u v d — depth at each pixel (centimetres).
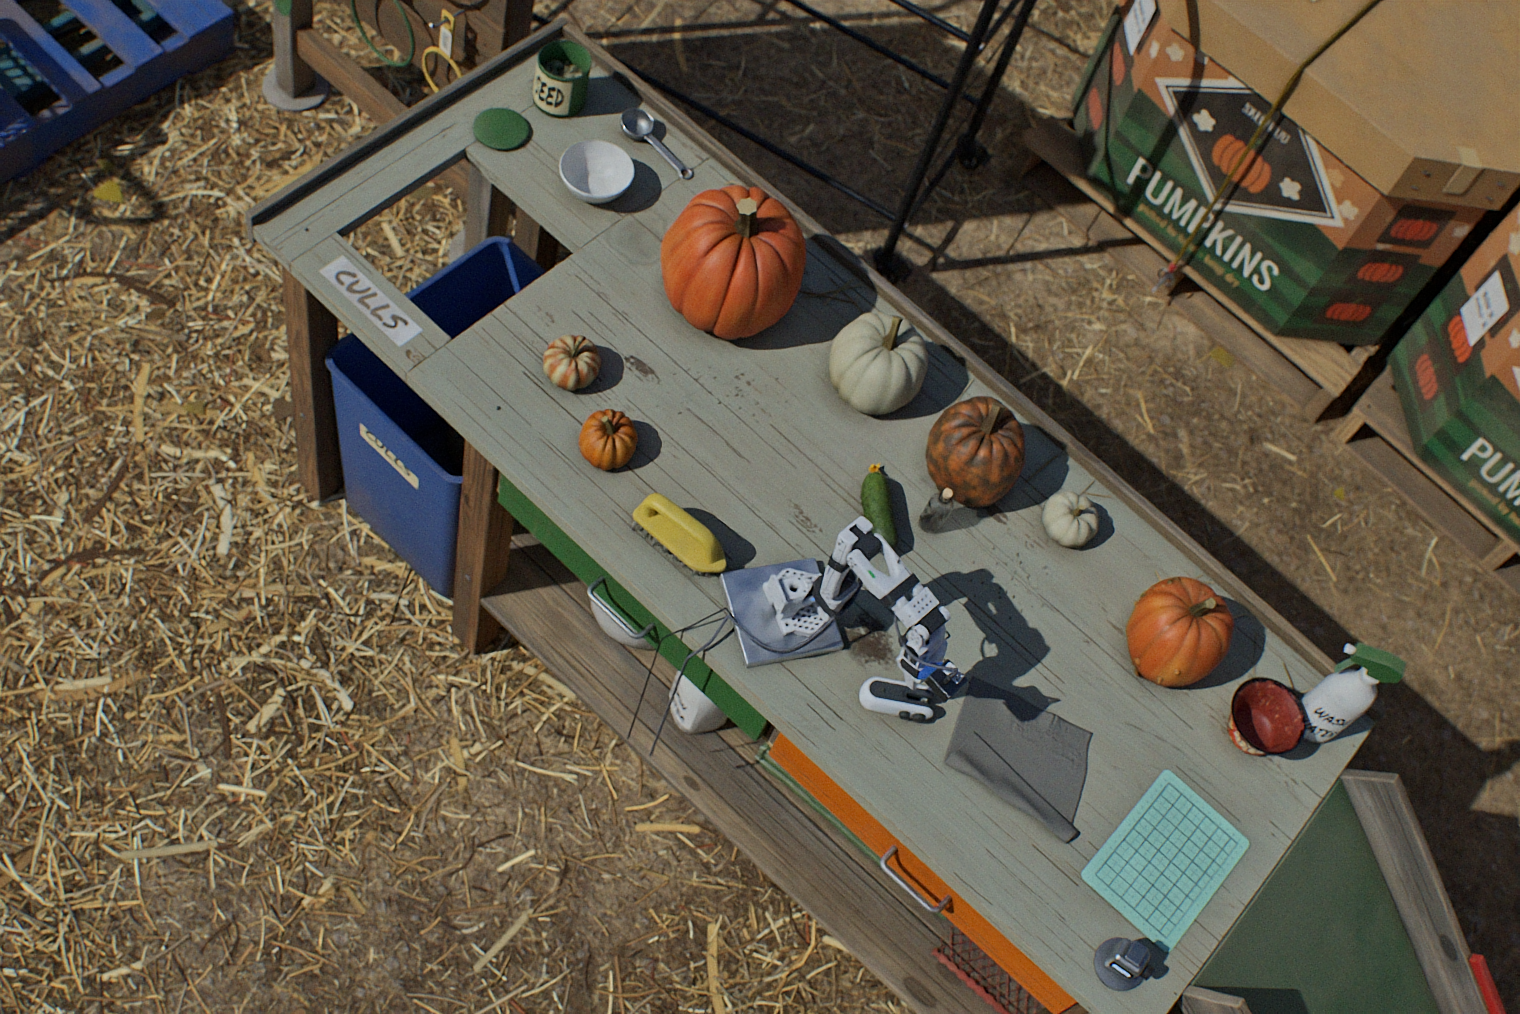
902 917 287.4
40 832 288.3
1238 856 241.2
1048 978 234.5
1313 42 342.0
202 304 351.8
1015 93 435.3
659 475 254.7
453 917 297.2
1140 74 371.9
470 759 313.2
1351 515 386.4
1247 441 391.0
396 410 327.2
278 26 366.9
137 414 335.3
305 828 299.7
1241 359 401.8
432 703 317.3
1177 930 233.3
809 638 239.0
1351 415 387.7
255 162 374.0
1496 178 337.1
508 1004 291.2
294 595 322.5
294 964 286.7
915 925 287.1
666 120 292.0
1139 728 249.2
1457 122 339.5
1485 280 354.4
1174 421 389.4
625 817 313.7
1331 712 244.6
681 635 243.5
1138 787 244.1
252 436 338.3
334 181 270.8
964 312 392.9
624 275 272.7
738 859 313.9
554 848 307.7
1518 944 337.1
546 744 317.9
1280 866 242.6
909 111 423.5
